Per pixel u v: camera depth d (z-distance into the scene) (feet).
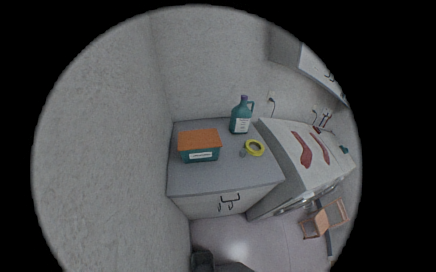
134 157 0.884
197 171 1.791
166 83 1.887
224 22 0.739
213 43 1.187
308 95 1.758
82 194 0.329
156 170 1.409
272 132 1.995
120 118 0.664
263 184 1.576
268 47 1.041
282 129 2.067
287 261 2.463
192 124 2.608
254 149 1.986
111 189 0.555
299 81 1.510
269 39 0.856
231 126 2.205
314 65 0.553
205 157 1.780
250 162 1.813
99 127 0.458
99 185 0.457
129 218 0.685
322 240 2.325
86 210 0.334
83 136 0.345
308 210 3.454
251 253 3.048
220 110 2.576
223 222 3.900
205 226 3.876
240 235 3.525
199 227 3.871
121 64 0.509
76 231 0.239
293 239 2.936
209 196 1.864
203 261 3.093
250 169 1.730
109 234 0.443
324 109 1.896
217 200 2.110
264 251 2.985
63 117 0.202
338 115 1.588
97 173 0.451
